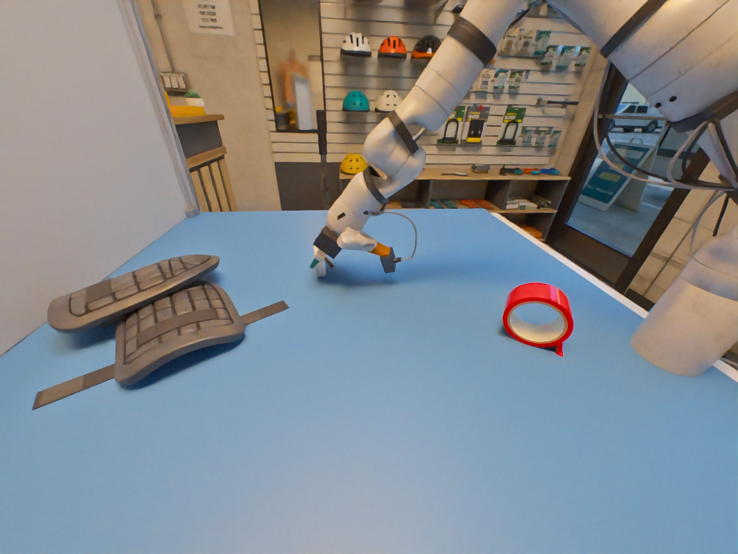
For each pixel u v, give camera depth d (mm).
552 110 2219
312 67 1910
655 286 1707
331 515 263
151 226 760
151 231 760
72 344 439
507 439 329
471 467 302
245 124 2084
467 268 683
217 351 434
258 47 1838
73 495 271
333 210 513
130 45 708
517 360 434
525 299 429
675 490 288
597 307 558
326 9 1770
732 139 331
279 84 1944
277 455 307
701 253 372
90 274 570
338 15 1791
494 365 424
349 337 468
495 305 555
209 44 1821
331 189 2388
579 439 331
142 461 299
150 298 455
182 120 1077
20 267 446
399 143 416
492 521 262
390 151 417
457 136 2172
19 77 455
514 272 671
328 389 381
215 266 549
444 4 1662
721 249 344
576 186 2343
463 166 2410
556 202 2335
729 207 1370
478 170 2246
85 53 578
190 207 947
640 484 292
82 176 560
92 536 246
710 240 365
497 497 279
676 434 339
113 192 636
